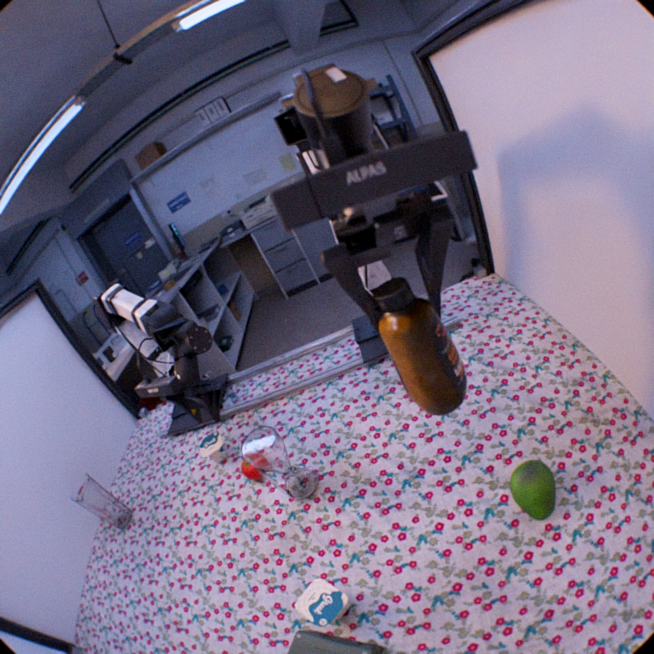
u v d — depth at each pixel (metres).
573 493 0.285
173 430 0.797
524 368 0.509
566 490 0.296
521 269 0.634
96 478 0.684
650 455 0.229
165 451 0.773
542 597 0.191
